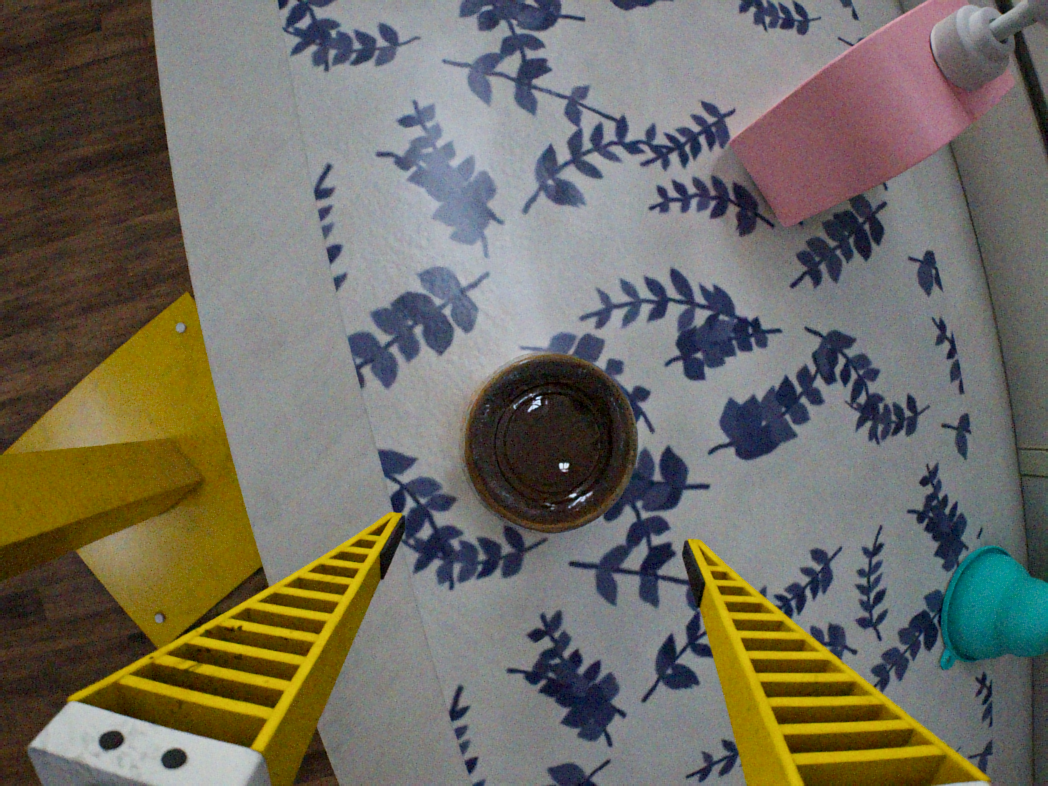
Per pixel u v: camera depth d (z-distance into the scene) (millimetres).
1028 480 366
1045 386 341
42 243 1026
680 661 311
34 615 1000
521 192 300
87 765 80
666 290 313
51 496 580
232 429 269
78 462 687
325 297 280
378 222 285
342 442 280
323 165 280
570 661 298
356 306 282
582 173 307
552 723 295
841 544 334
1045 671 364
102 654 1028
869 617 339
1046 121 302
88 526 659
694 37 324
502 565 293
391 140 287
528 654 294
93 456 736
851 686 118
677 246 316
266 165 275
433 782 283
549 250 302
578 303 304
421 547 285
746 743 113
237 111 273
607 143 310
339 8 283
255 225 274
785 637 134
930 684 351
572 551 300
